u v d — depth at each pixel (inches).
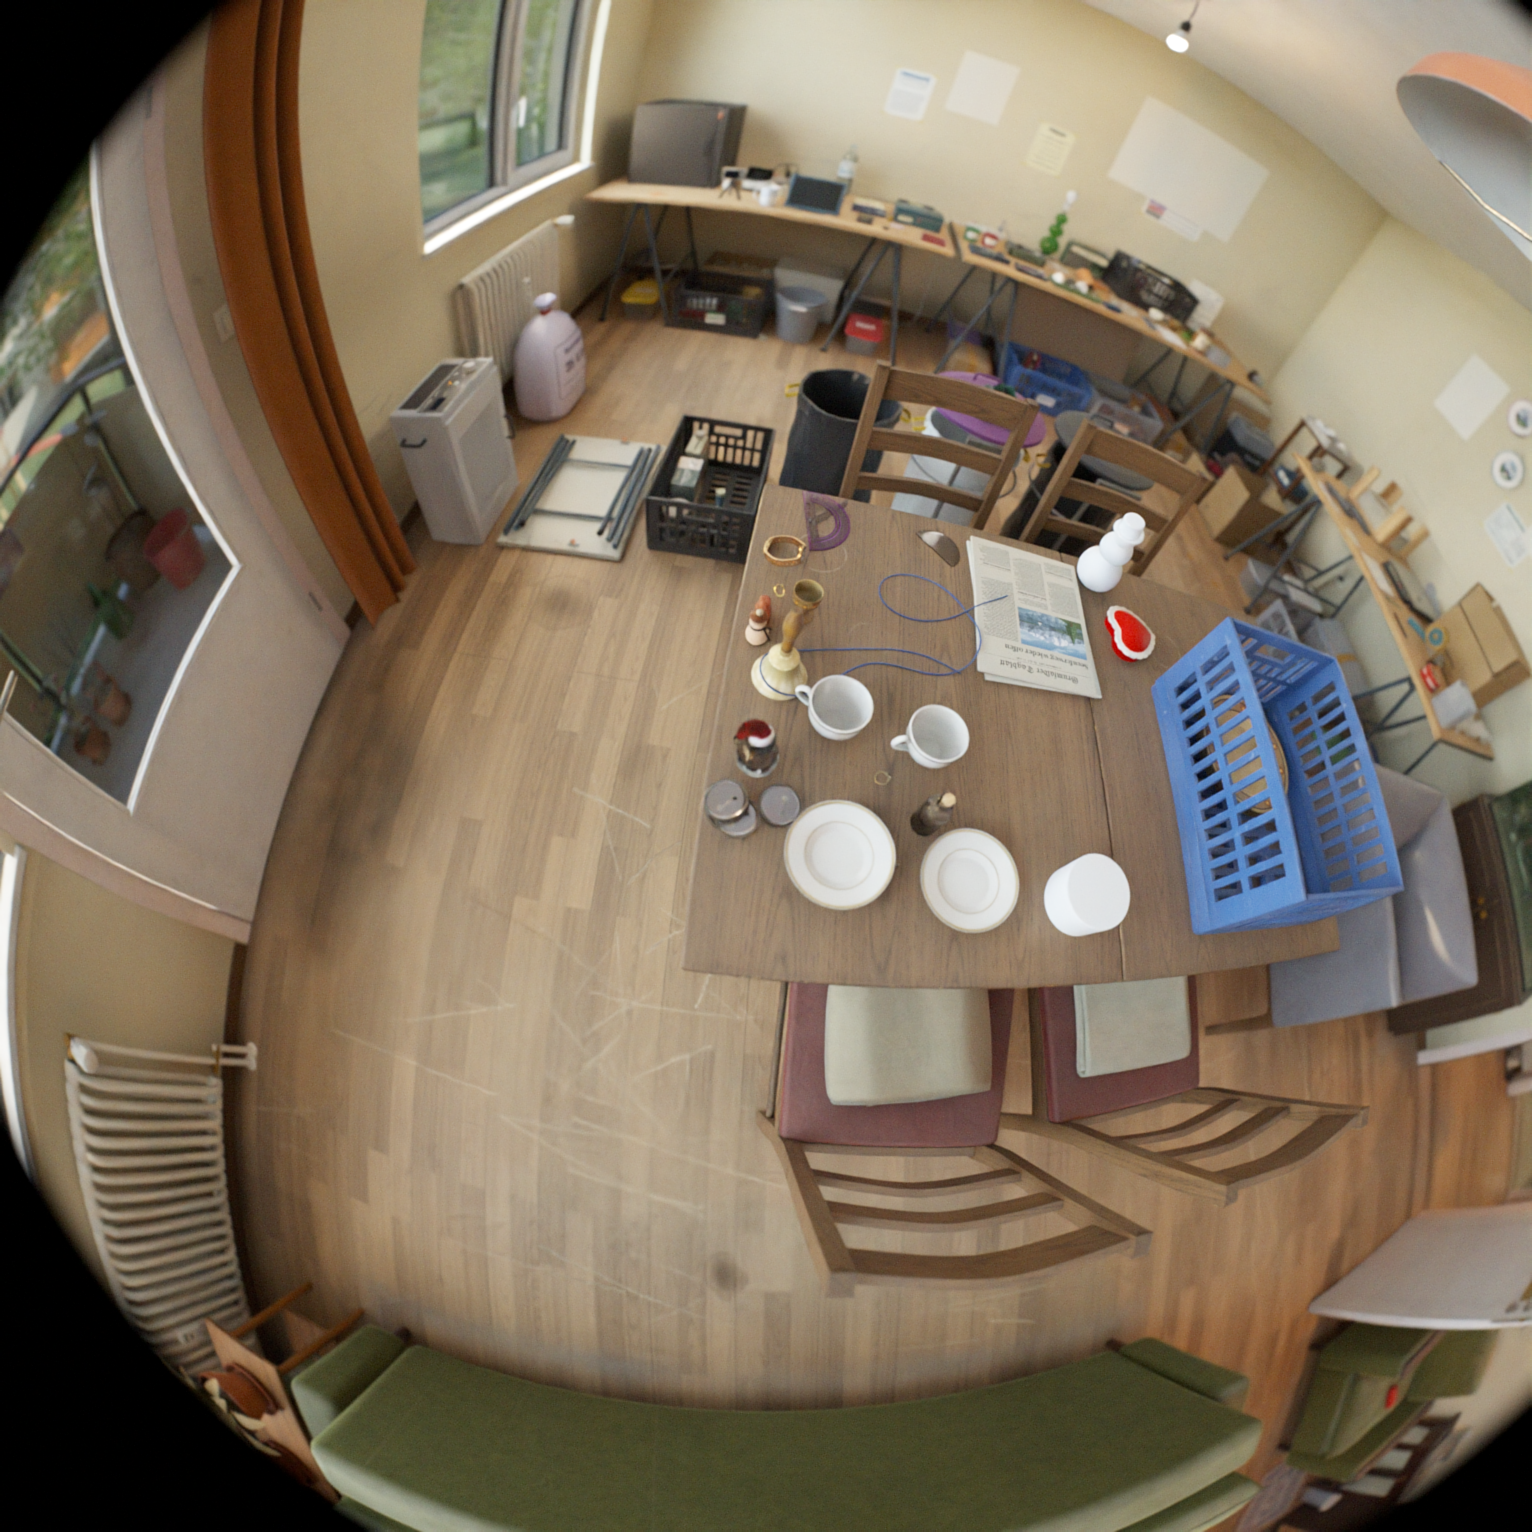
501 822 51.57
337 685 51.52
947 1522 10.30
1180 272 105.41
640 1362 28.13
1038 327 123.35
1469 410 65.26
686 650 66.69
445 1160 33.80
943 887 29.89
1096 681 39.98
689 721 62.60
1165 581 99.25
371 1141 31.54
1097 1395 24.71
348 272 32.98
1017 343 115.71
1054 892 30.30
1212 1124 53.04
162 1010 19.43
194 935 26.66
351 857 44.23
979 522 57.84
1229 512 107.99
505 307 64.23
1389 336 82.46
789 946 26.73
